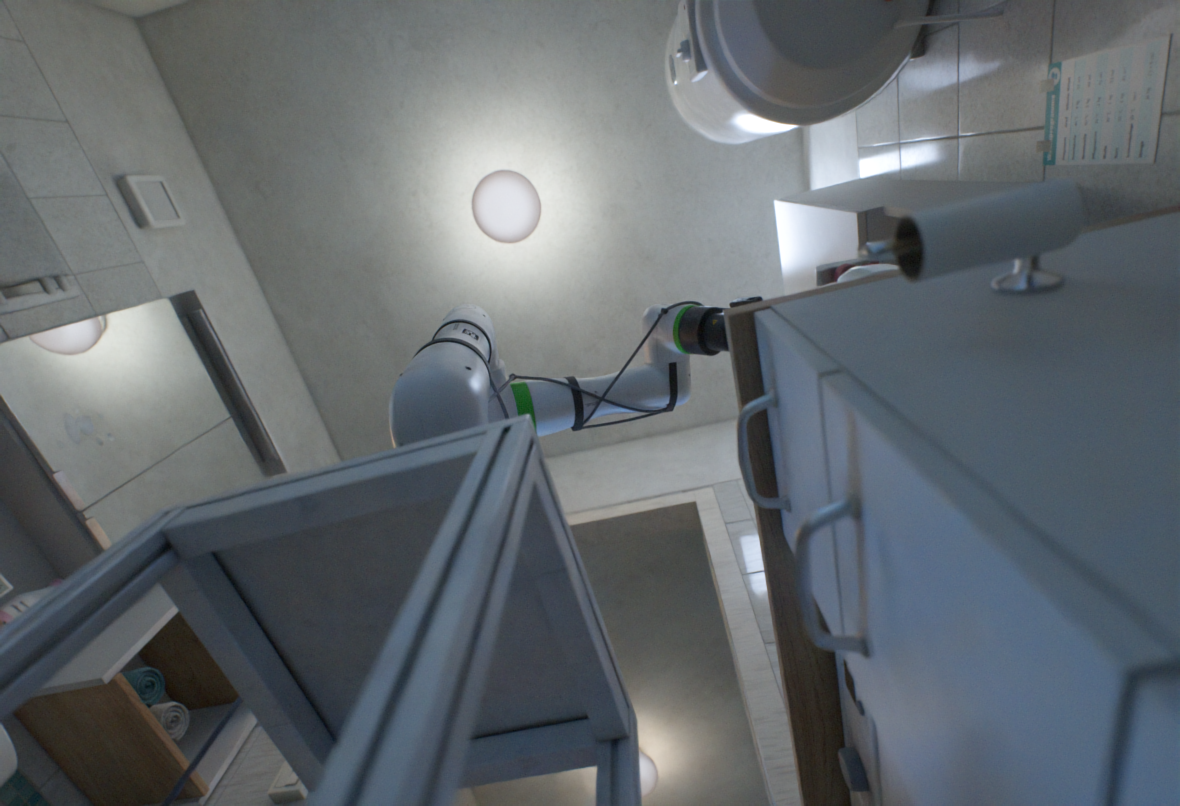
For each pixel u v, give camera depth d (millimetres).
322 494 515
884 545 345
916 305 484
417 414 677
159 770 1269
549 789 3506
